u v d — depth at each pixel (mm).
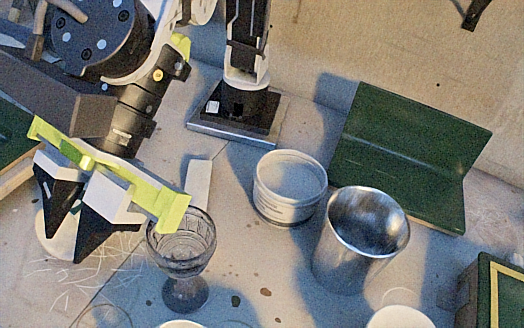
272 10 752
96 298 422
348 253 413
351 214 513
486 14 581
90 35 198
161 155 632
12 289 402
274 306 462
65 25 200
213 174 620
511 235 629
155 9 236
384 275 524
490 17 581
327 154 711
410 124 650
